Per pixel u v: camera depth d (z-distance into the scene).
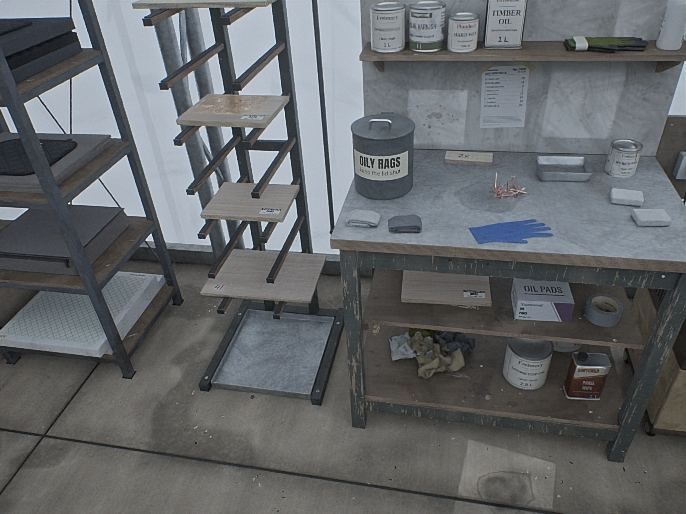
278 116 2.416
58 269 2.080
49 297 2.457
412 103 1.872
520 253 1.420
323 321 2.518
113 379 2.307
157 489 1.875
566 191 1.655
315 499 1.813
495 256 1.441
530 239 1.456
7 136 2.199
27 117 1.650
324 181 2.565
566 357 2.031
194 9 2.156
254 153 2.550
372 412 2.091
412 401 1.906
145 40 2.327
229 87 1.938
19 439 2.080
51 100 2.600
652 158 1.802
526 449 1.922
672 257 1.357
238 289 2.071
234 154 2.574
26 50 1.737
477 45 1.671
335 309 2.537
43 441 2.066
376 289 1.889
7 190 1.868
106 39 2.360
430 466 1.888
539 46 1.624
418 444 1.963
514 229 1.497
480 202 1.630
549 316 1.699
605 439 1.819
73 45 1.914
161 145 2.628
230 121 1.644
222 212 1.871
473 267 1.512
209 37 2.263
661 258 1.356
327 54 2.210
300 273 2.132
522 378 1.888
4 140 2.165
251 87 2.358
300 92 2.328
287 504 1.804
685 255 1.361
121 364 2.261
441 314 1.765
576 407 1.844
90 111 2.594
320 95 1.989
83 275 1.983
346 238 1.511
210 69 2.346
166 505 1.825
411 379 1.985
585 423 1.799
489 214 1.572
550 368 1.991
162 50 2.028
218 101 1.799
